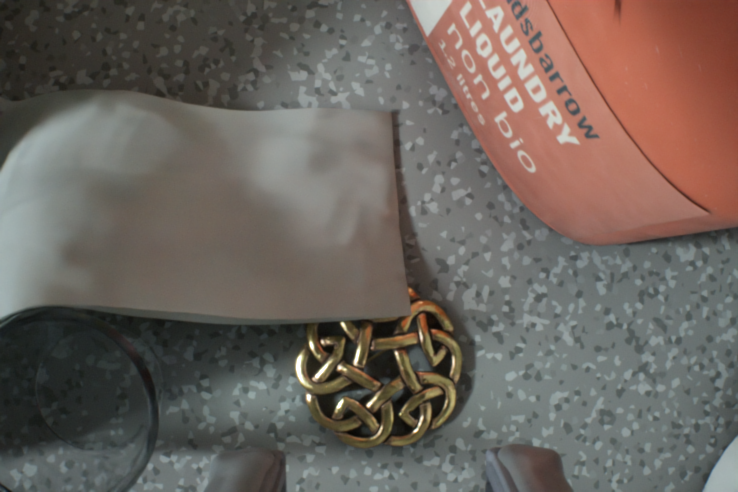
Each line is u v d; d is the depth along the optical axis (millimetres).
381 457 242
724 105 150
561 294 252
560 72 174
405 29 252
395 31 252
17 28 238
